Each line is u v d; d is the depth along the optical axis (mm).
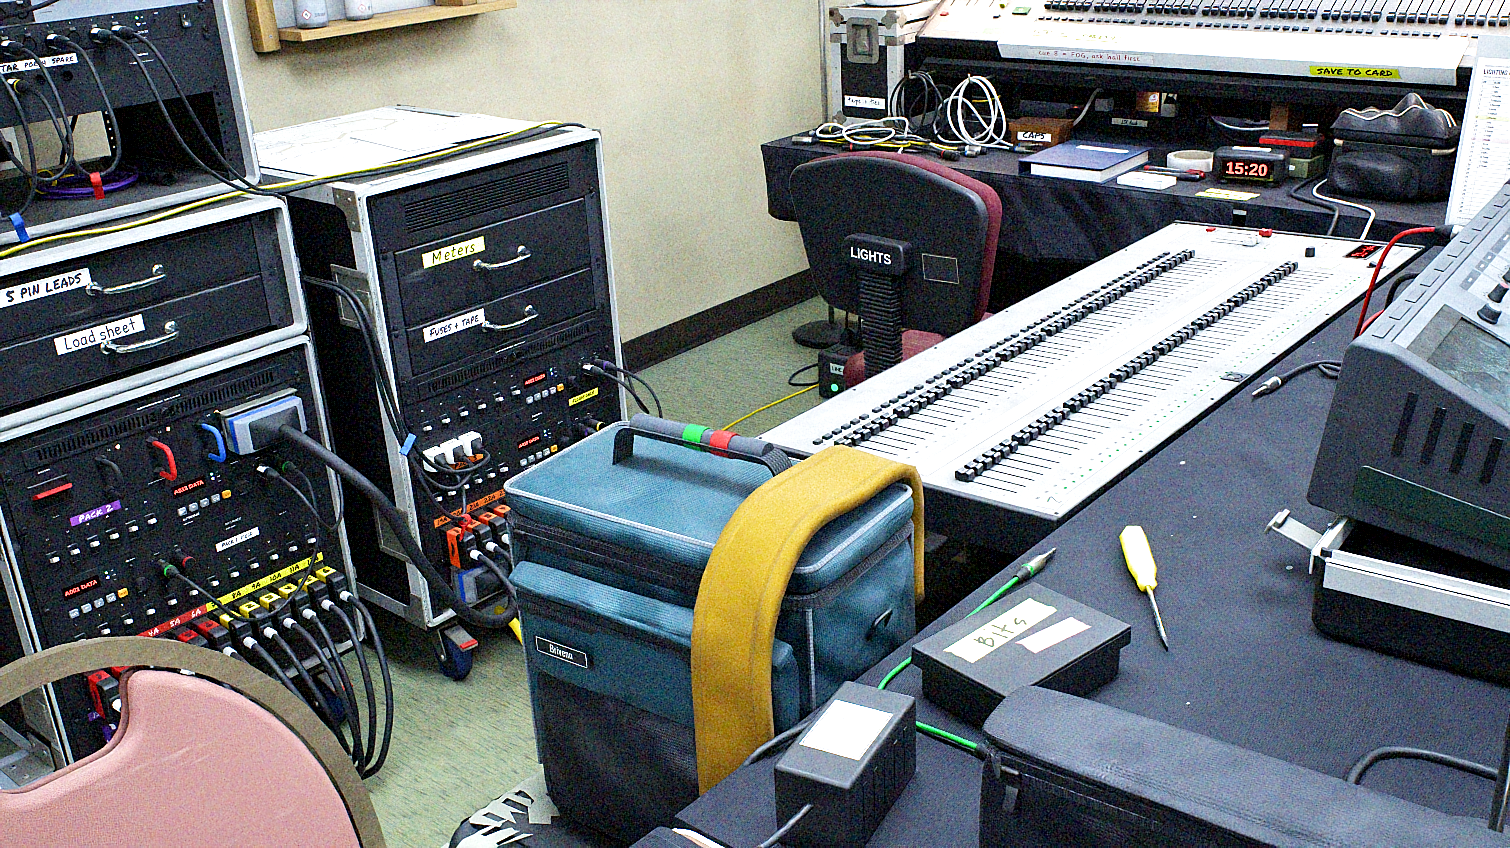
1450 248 1468
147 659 1037
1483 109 2378
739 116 4239
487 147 2506
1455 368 1234
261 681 1099
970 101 3459
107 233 2058
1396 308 1304
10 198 2245
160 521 2171
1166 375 1877
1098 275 2326
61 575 2070
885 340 2494
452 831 2245
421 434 2436
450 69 3412
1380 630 1230
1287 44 2787
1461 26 2641
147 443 2124
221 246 2164
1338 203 2625
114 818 1010
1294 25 2824
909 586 1339
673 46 3966
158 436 2138
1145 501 1537
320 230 2338
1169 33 2949
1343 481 1263
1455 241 1490
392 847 2216
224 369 2224
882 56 3378
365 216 2246
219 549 2259
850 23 3402
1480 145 2392
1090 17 3100
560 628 1336
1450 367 1233
